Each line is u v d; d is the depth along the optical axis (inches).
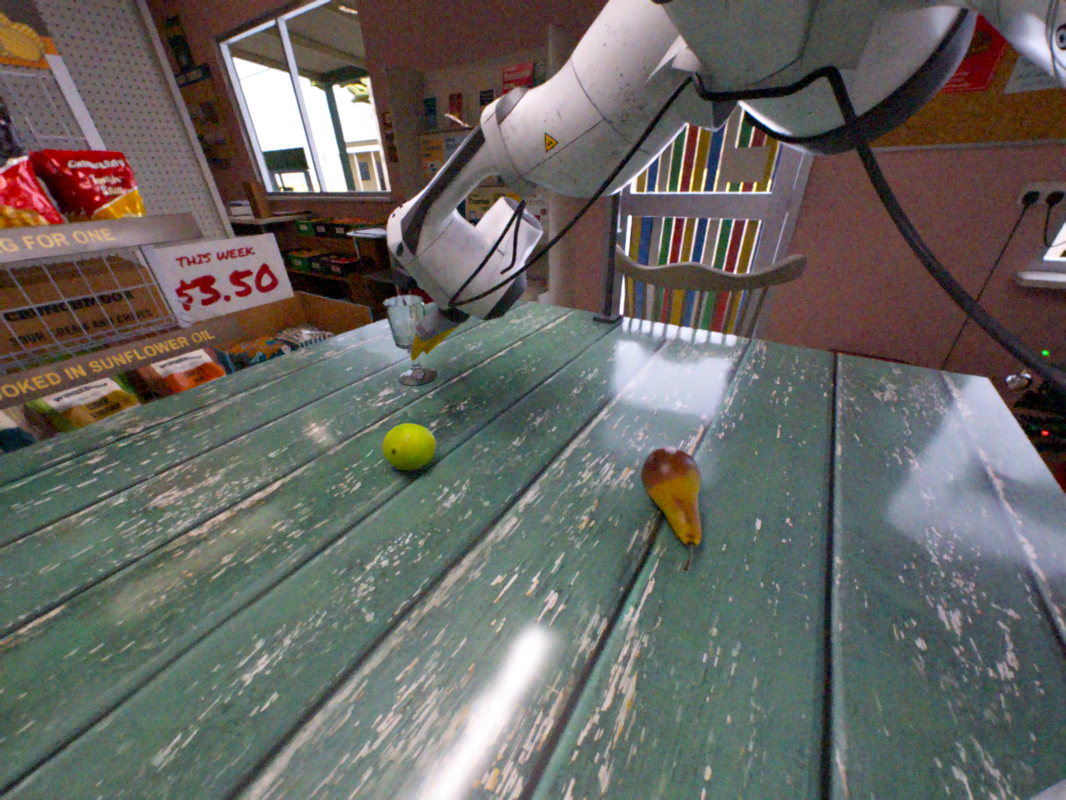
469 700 12.21
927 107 59.10
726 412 25.73
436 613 14.65
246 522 18.86
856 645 13.21
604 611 14.51
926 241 65.54
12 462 23.61
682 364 32.07
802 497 19.06
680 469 17.41
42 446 24.96
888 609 14.22
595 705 11.99
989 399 26.03
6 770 11.11
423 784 10.57
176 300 49.77
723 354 33.47
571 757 10.95
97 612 15.13
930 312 69.02
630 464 21.58
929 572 15.43
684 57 10.13
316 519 18.87
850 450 21.98
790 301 79.93
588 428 24.68
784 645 13.29
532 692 12.34
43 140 53.09
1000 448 21.71
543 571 16.03
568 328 40.10
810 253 74.79
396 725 11.72
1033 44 5.00
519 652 13.37
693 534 16.29
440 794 10.39
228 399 29.50
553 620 14.28
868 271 71.25
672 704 11.94
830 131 9.65
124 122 58.64
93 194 33.67
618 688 12.36
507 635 13.88
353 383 31.09
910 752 10.80
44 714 12.26
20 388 30.80
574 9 78.95
